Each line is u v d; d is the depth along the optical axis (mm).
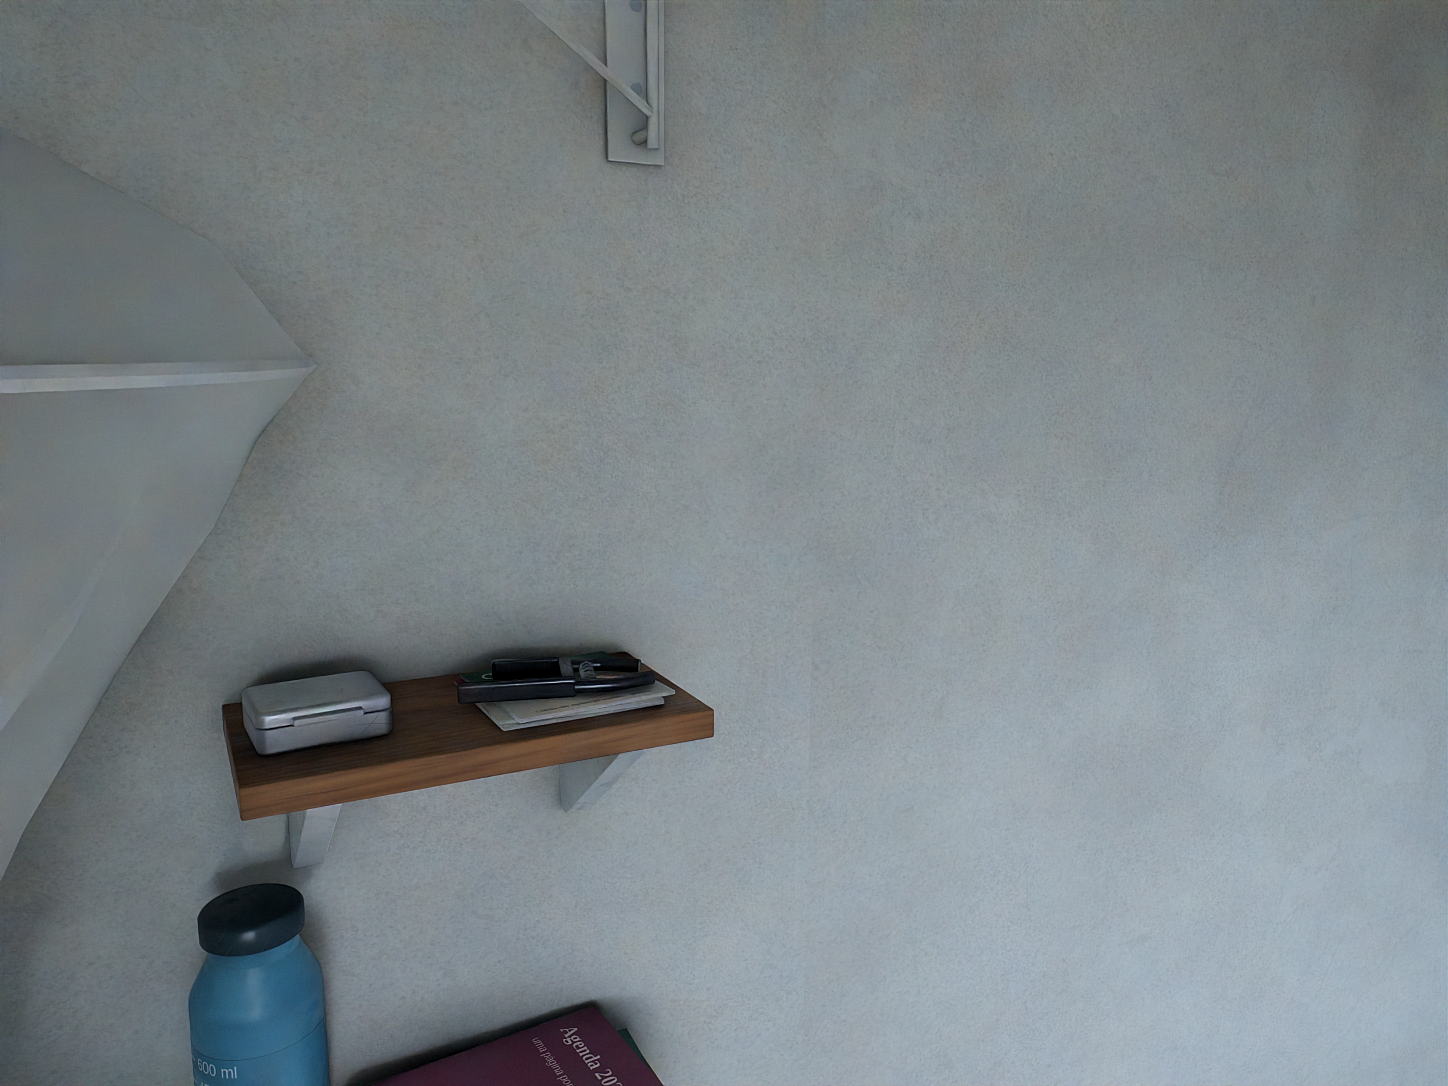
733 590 806
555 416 721
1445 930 1355
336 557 672
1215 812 1111
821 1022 915
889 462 853
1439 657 1251
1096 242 913
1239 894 1152
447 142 662
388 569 688
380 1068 741
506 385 703
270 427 643
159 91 590
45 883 628
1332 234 1047
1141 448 977
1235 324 1006
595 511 746
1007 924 999
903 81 802
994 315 876
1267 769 1139
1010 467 910
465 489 702
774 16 746
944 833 944
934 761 925
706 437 775
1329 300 1061
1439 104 1087
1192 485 1016
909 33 797
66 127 574
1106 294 928
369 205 648
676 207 736
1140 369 960
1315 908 1220
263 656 662
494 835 751
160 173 596
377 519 679
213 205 610
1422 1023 1366
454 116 661
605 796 786
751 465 796
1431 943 1345
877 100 794
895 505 862
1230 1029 1184
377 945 725
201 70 597
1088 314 922
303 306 640
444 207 667
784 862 870
